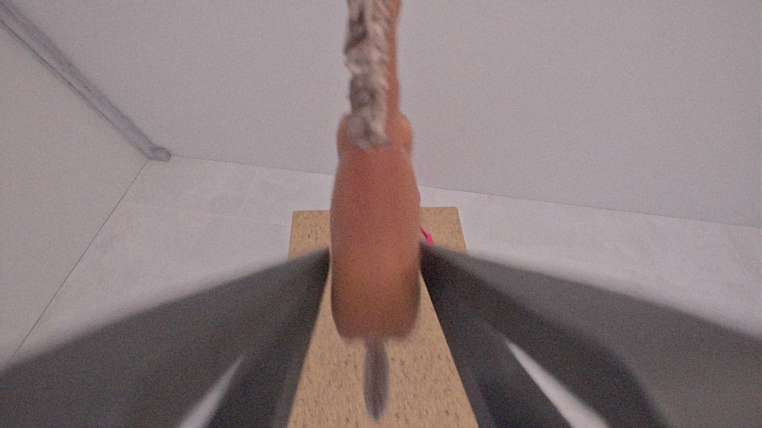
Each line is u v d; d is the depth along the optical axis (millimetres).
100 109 411
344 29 285
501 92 326
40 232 371
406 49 296
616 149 381
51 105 366
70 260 411
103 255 428
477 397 60
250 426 53
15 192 341
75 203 408
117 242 439
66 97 381
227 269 425
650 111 324
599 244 471
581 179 444
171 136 477
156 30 312
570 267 449
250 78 353
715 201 451
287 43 306
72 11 304
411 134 87
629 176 424
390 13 61
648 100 312
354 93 71
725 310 425
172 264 426
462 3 252
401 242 76
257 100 383
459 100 343
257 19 287
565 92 316
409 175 82
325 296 408
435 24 271
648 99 311
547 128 364
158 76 368
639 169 409
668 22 246
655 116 329
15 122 333
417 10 262
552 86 312
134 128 465
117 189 468
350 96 72
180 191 489
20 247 353
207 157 520
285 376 61
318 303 84
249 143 468
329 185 508
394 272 73
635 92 306
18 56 329
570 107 332
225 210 475
